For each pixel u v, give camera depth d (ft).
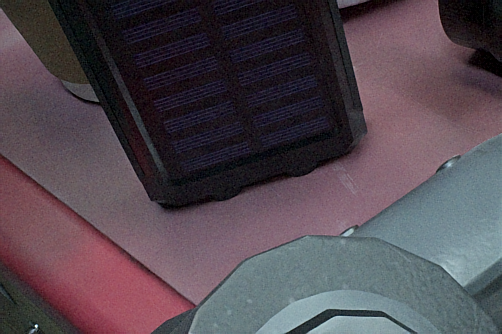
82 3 1.103
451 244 0.259
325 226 1.314
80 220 1.394
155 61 1.181
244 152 1.313
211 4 1.140
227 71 1.213
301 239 0.240
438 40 1.431
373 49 1.446
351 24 1.477
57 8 1.107
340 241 0.242
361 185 1.335
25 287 1.411
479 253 0.258
